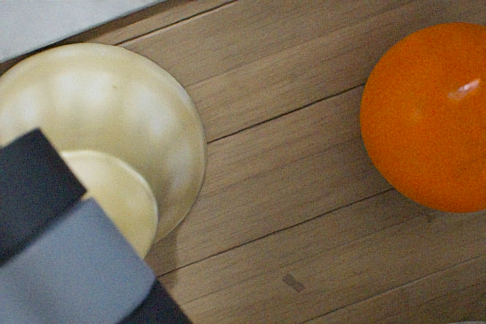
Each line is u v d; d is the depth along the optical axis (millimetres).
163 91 234
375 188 270
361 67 250
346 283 285
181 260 270
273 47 243
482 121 198
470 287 295
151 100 230
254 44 241
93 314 55
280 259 276
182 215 255
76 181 58
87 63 227
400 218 277
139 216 199
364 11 242
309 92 251
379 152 216
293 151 259
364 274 285
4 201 53
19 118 221
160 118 230
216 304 280
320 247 277
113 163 195
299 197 267
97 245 56
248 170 259
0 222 53
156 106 231
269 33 241
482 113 197
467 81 196
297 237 273
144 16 232
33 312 55
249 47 241
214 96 247
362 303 290
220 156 256
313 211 270
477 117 197
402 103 204
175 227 264
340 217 273
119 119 216
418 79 202
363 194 270
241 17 237
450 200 210
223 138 254
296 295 284
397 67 211
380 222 276
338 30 243
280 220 270
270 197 265
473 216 281
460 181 205
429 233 281
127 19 232
